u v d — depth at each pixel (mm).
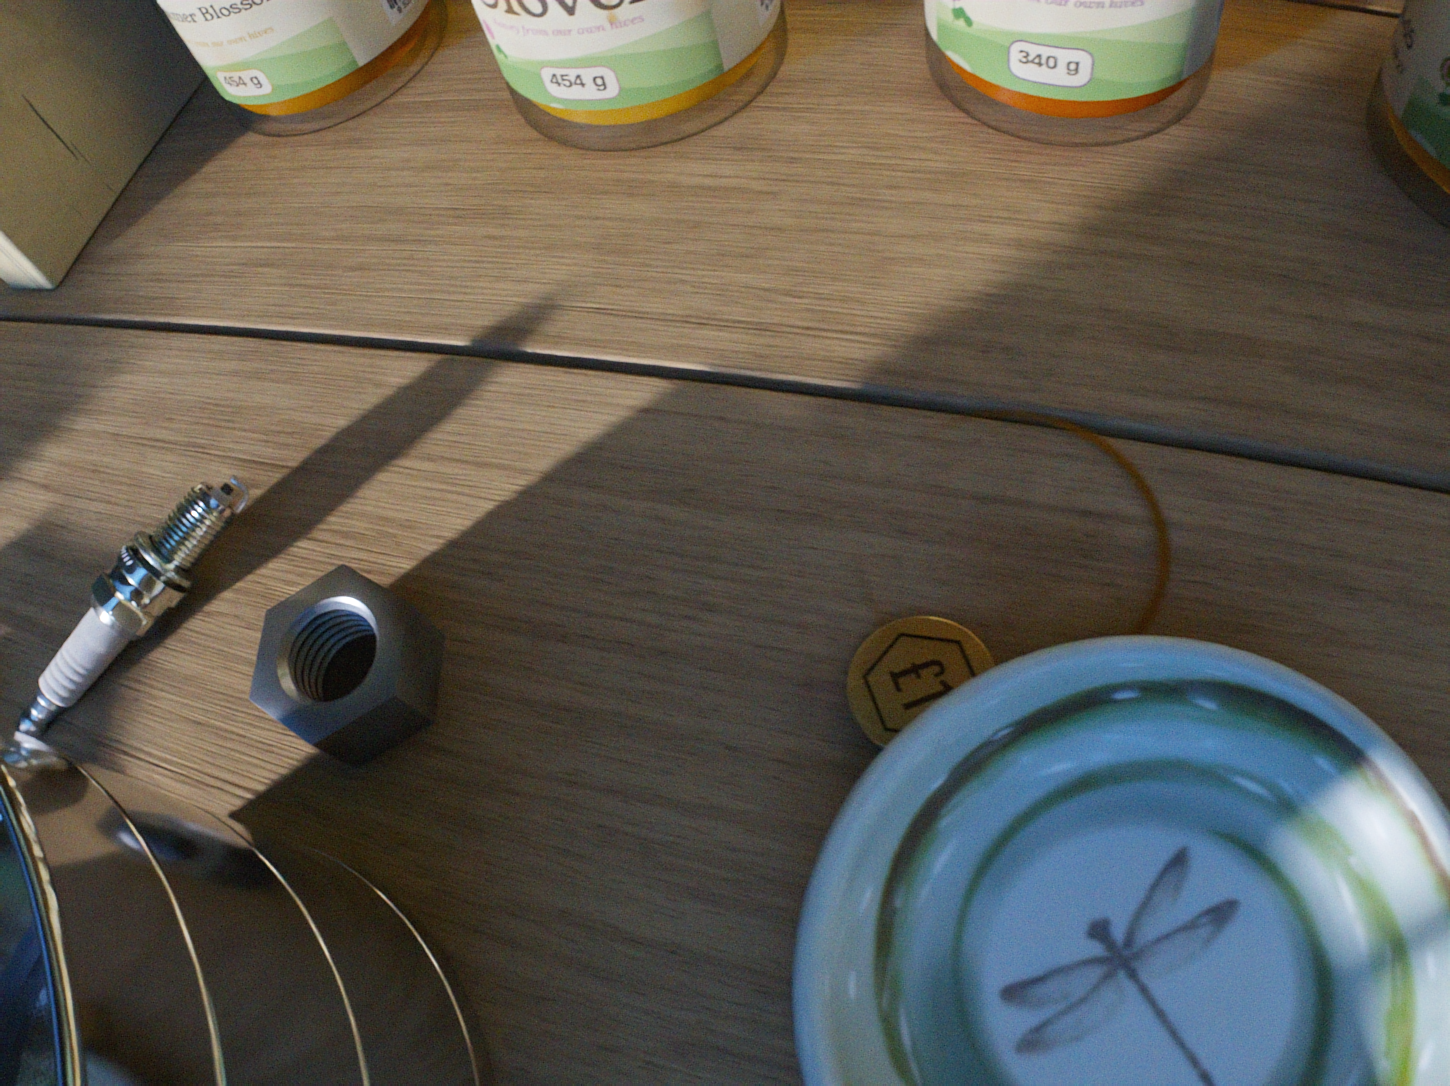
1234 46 222
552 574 190
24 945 161
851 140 227
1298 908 130
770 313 208
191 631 201
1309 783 134
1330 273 187
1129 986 132
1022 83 202
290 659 177
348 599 177
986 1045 132
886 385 195
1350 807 129
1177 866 138
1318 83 212
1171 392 182
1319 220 193
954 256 206
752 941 153
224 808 181
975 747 143
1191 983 130
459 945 161
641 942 156
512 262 230
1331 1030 122
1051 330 193
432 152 256
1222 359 183
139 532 194
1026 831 144
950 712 140
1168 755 143
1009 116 222
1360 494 165
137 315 253
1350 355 178
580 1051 150
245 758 185
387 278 236
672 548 187
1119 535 171
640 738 172
